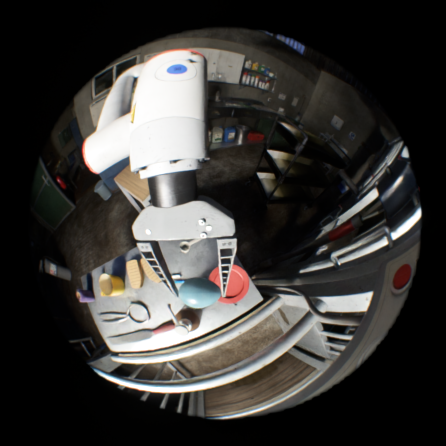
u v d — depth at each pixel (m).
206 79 0.061
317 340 0.367
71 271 0.687
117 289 0.287
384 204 0.128
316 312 0.129
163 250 0.435
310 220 1.587
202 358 0.696
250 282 0.424
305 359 0.356
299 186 1.642
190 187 0.106
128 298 0.323
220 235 0.129
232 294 0.327
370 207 1.568
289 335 0.164
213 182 1.634
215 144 1.763
